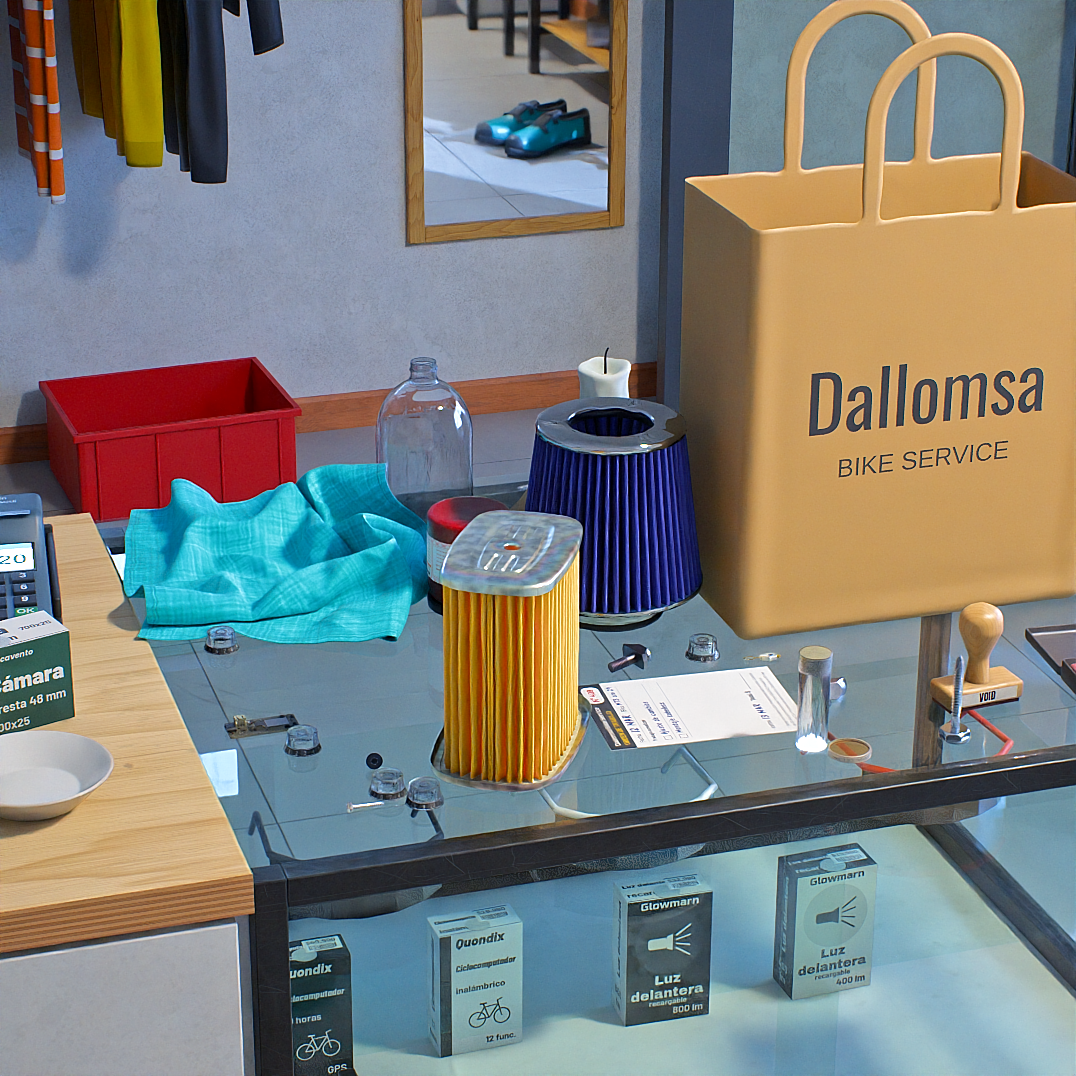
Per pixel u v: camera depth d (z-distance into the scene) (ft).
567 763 6.084
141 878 5.672
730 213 6.516
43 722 6.316
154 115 13.995
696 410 6.896
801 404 6.582
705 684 6.539
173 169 15.920
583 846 5.925
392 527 7.090
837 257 6.464
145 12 13.772
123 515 15.394
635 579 6.684
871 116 6.355
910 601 6.888
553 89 16.419
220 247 16.184
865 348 6.579
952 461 6.774
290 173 16.148
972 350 6.673
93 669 6.603
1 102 15.467
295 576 6.895
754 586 6.727
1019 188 7.093
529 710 5.977
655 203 16.947
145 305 16.174
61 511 15.552
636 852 5.974
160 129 14.036
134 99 13.952
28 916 5.569
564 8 16.251
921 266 6.543
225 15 15.678
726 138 16.332
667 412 6.809
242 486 15.592
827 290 6.489
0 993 5.617
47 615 6.351
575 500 6.659
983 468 6.810
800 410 6.587
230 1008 5.801
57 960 5.630
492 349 16.973
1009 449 6.813
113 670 6.598
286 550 7.261
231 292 16.309
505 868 5.884
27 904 5.572
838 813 6.103
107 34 14.339
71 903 5.588
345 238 16.405
